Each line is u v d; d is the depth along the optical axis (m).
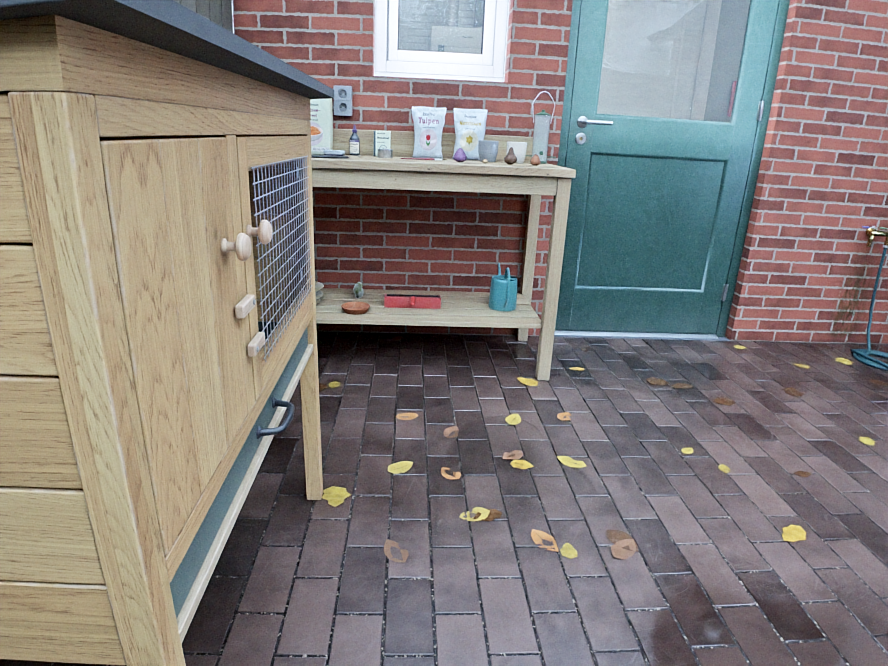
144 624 0.504
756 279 2.846
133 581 0.486
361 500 1.545
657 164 2.698
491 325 2.304
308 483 1.516
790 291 2.878
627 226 2.795
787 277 2.851
